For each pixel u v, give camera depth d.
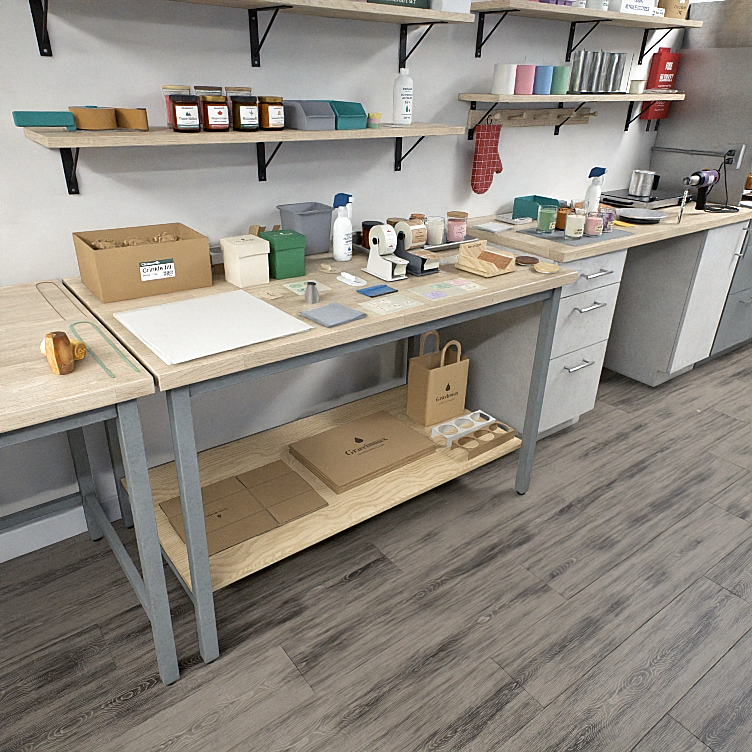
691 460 2.667
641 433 2.858
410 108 2.184
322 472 2.067
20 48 1.570
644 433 2.859
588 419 2.962
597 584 1.993
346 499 1.996
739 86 3.023
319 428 2.392
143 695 1.602
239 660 1.699
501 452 2.276
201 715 1.556
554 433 2.834
